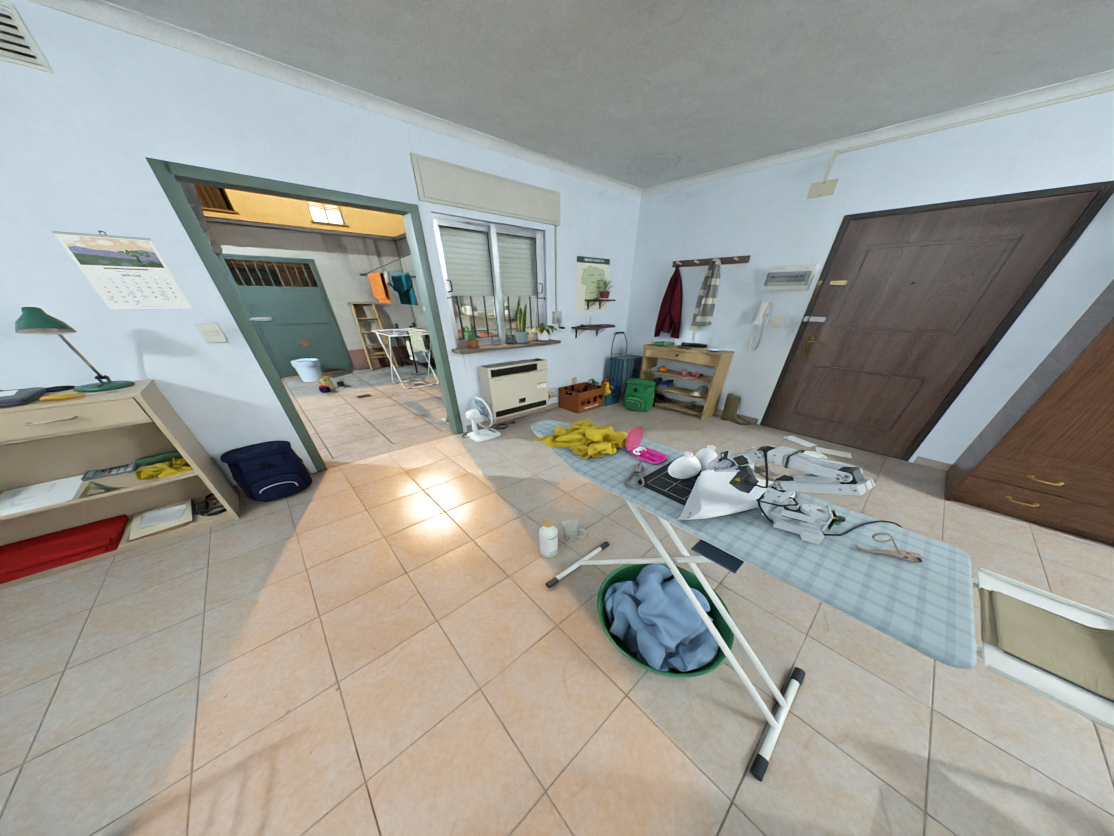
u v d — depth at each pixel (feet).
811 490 1.922
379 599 4.163
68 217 4.023
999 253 5.793
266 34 3.985
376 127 5.480
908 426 7.538
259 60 4.389
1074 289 5.412
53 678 3.287
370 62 4.453
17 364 4.217
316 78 4.758
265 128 4.725
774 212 7.792
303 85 4.772
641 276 10.882
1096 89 4.691
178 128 4.262
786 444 8.645
